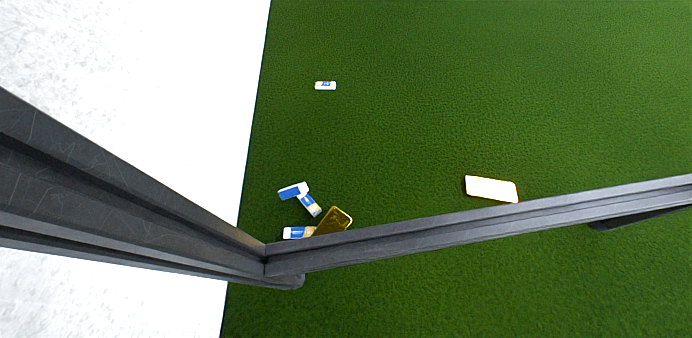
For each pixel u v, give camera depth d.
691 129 0.638
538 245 0.466
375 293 0.419
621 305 0.409
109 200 0.102
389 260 0.450
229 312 0.403
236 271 0.194
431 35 0.911
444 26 0.950
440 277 0.434
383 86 0.740
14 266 0.163
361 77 0.765
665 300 0.413
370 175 0.557
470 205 0.514
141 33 0.300
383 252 0.253
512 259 0.451
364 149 0.600
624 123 0.651
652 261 0.449
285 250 0.254
